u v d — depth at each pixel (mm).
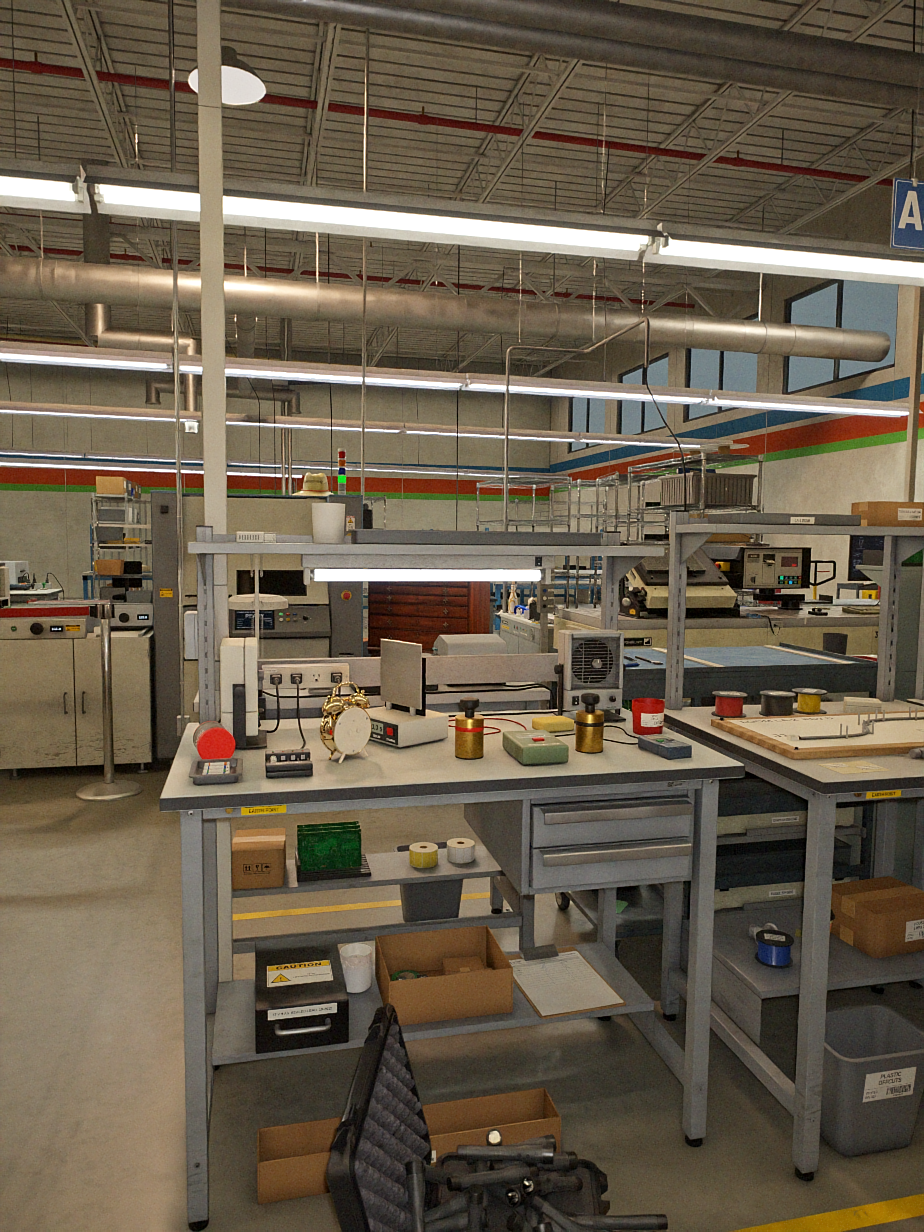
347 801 1718
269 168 9897
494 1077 2224
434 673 2322
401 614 5464
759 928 2348
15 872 3537
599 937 2486
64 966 2772
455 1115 1993
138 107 8528
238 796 1615
